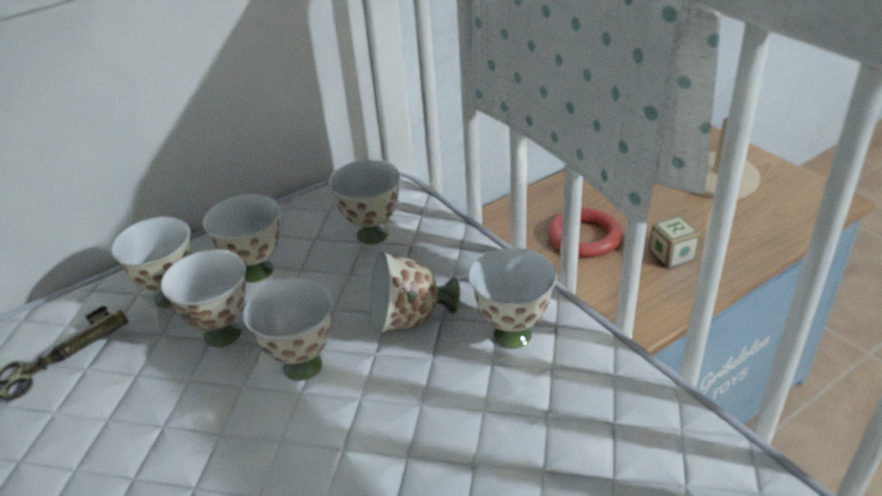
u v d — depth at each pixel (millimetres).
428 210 799
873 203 1036
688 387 588
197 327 627
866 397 1240
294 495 532
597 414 572
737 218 1026
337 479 541
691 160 558
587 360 617
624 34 504
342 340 653
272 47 764
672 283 929
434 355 632
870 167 1783
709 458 535
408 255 740
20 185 684
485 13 633
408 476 539
